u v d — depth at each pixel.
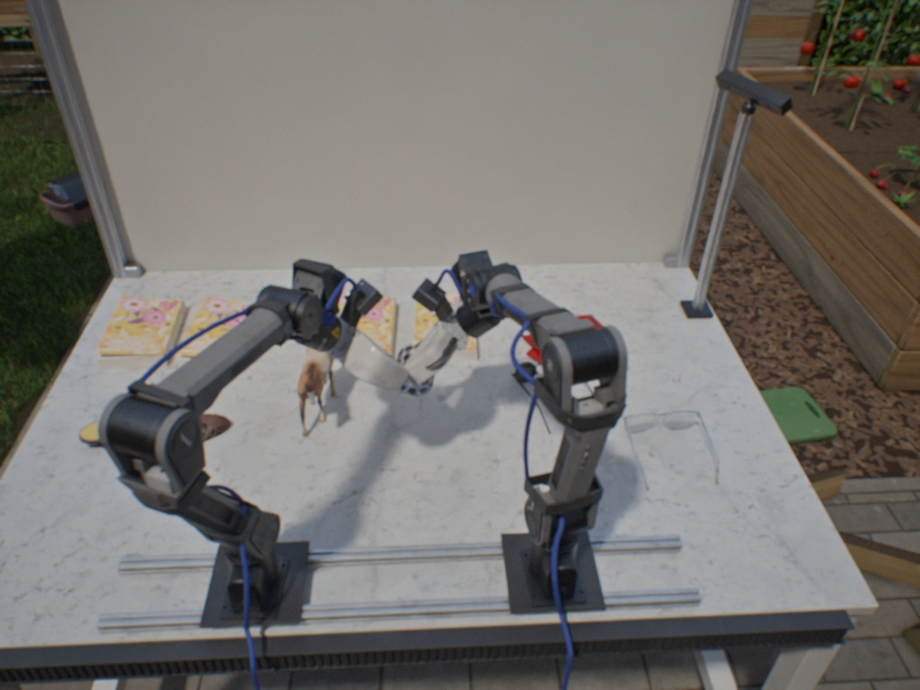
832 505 2.283
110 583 1.111
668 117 1.626
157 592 1.100
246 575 0.967
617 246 1.822
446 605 1.072
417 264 1.820
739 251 3.484
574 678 1.836
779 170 3.413
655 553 1.169
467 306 1.153
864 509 2.272
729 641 1.086
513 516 1.222
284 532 1.189
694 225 1.765
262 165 1.638
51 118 4.583
